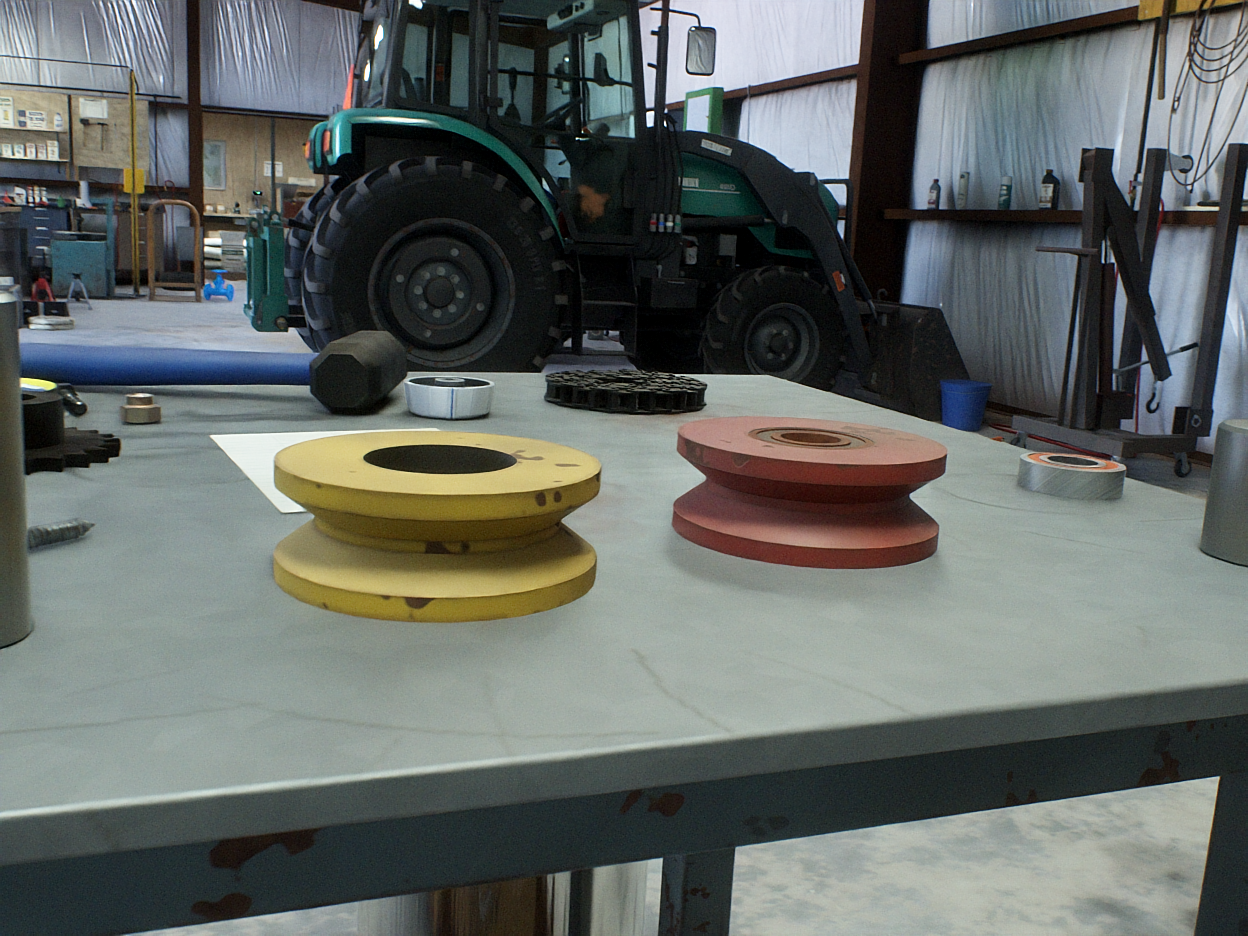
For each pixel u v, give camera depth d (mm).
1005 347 7276
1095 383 5452
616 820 341
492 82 5747
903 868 1900
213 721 282
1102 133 6481
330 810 258
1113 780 407
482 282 5754
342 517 362
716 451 454
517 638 350
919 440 497
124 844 244
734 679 327
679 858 1028
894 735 307
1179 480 5386
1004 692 328
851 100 8907
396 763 265
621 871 1144
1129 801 2176
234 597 373
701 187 6476
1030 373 7071
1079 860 1954
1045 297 6934
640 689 316
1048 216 6604
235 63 14960
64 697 291
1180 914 1808
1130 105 6291
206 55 14820
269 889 309
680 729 292
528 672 324
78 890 292
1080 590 432
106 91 14312
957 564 458
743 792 355
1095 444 5296
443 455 431
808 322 6399
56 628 337
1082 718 329
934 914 1773
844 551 442
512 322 5782
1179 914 1807
